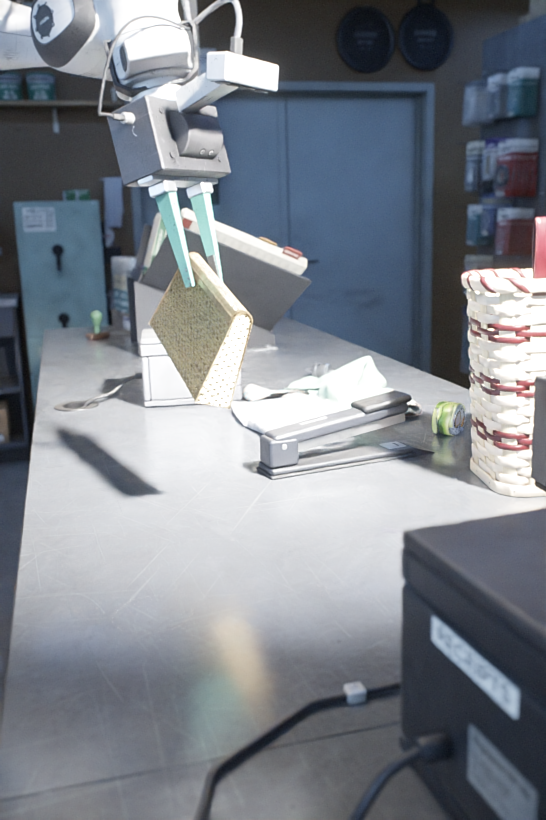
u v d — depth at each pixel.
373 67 4.943
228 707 0.504
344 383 1.332
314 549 0.740
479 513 0.816
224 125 4.939
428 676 0.412
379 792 0.390
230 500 0.876
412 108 5.218
